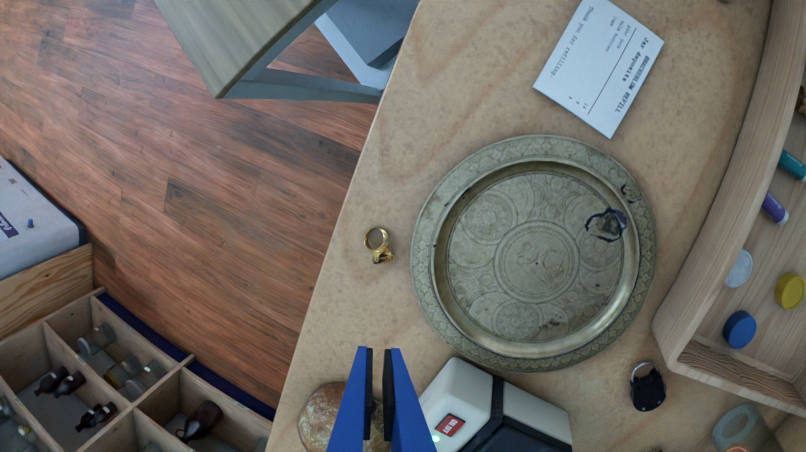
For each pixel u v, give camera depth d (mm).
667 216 258
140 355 1690
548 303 300
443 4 261
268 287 1478
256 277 1480
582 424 323
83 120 1549
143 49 1352
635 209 255
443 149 291
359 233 327
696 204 249
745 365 250
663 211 258
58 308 1593
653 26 224
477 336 319
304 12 375
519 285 303
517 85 265
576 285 291
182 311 1658
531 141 263
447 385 289
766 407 264
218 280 1540
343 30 908
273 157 1325
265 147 1323
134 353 1703
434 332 334
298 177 1321
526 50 256
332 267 342
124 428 1251
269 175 1347
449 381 294
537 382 323
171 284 1631
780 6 166
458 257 309
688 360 232
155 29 1313
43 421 1226
